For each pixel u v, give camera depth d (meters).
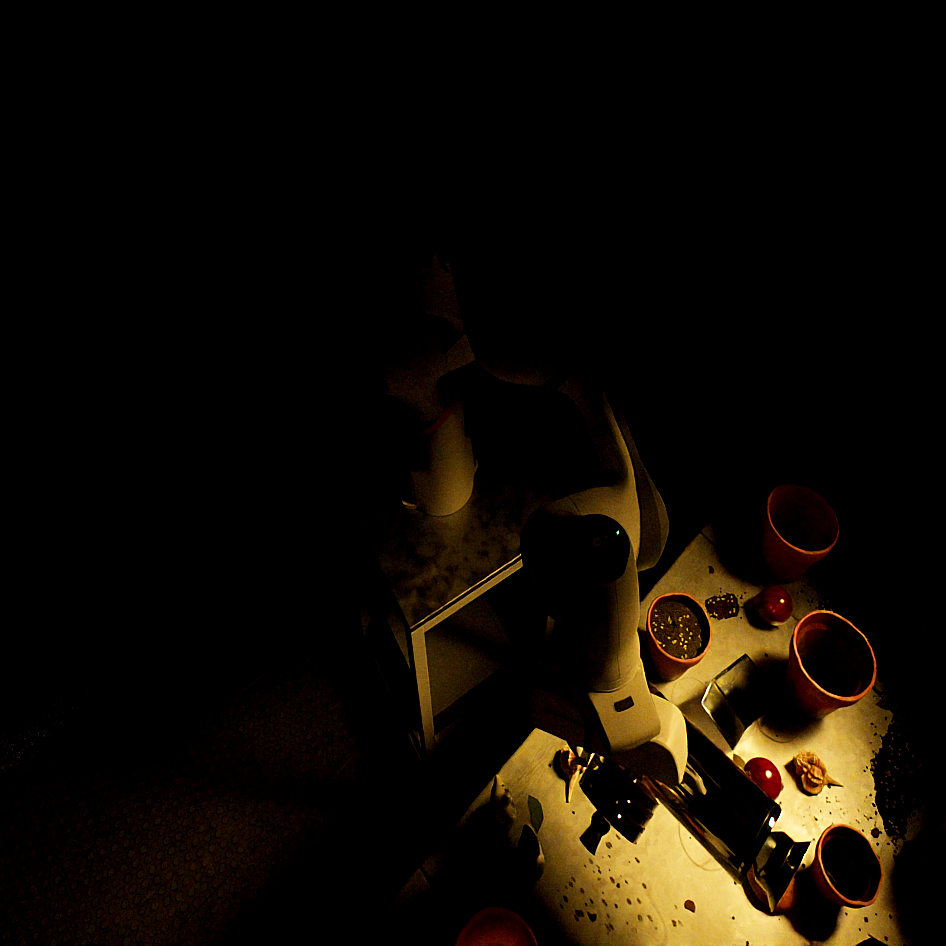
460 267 0.804
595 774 0.885
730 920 1.018
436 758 1.742
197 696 2.147
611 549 0.712
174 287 1.978
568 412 2.776
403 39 2.074
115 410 1.756
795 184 3.618
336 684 2.169
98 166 2.026
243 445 2.217
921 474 1.412
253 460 2.281
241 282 1.990
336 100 2.120
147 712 2.120
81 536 1.936
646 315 3.082
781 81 3.795
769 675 1.220
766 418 2.759
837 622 1.152
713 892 1.038
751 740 1.159
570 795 1.106
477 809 1.100
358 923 1.820
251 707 2.129
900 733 1.162
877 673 1.222
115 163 2.056
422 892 1.037
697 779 0.867
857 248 3.334
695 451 2.670
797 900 1.032
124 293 1.963
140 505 2.034
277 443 2.325
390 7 2.516
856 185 3.613
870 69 3.440
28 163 1.894
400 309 2.840
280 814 1.964
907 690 1.205
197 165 2.239
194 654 2.222
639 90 4.136
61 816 1.959
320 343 2.866
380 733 2.087
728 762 0.883
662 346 2.974
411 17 2.598
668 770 0.808
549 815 1.095
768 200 3.543
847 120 3.623
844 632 1.153
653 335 3.013
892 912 1.024
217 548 2.354
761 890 1.017
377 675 2.185
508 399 2.808
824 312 3.092
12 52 1.779
